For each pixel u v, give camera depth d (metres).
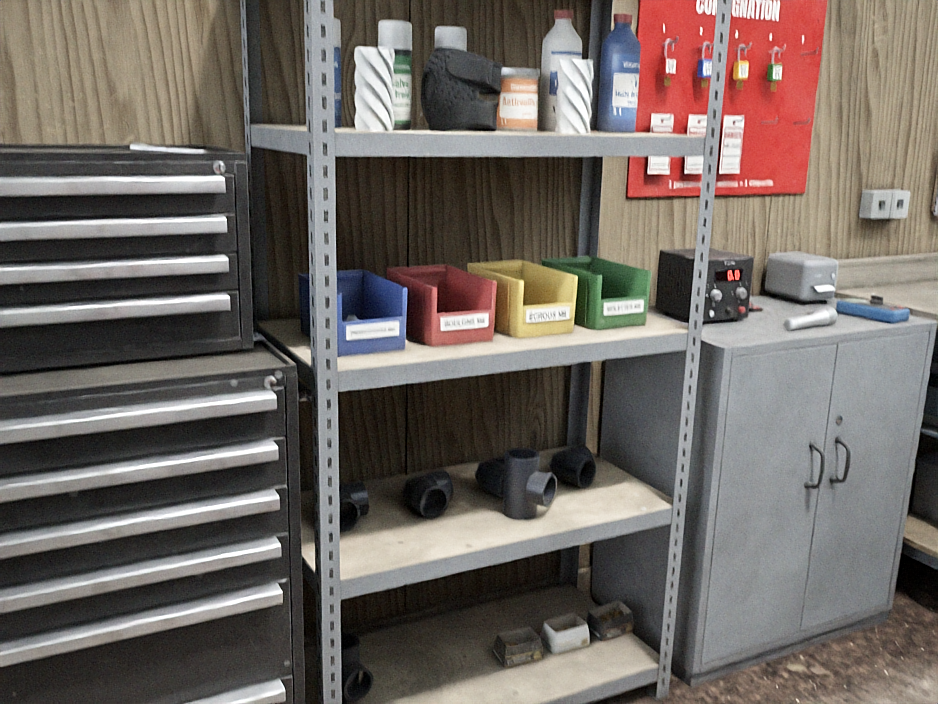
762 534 2.338
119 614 1.590
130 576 1.545
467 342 1.895
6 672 1.521
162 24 1.837
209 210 1.633
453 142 1.683
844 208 2.866
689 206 2.576
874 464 2.484
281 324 2.023
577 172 2.376
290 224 2.056
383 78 1.660
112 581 1.533
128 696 1.631
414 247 2.211
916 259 3.030
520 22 2.200
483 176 2.252
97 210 1.547
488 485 2.181
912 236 3.048
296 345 1.849
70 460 1.488
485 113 1.733
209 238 1.645
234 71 1.922
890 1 2.748
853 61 2.736
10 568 1.484
